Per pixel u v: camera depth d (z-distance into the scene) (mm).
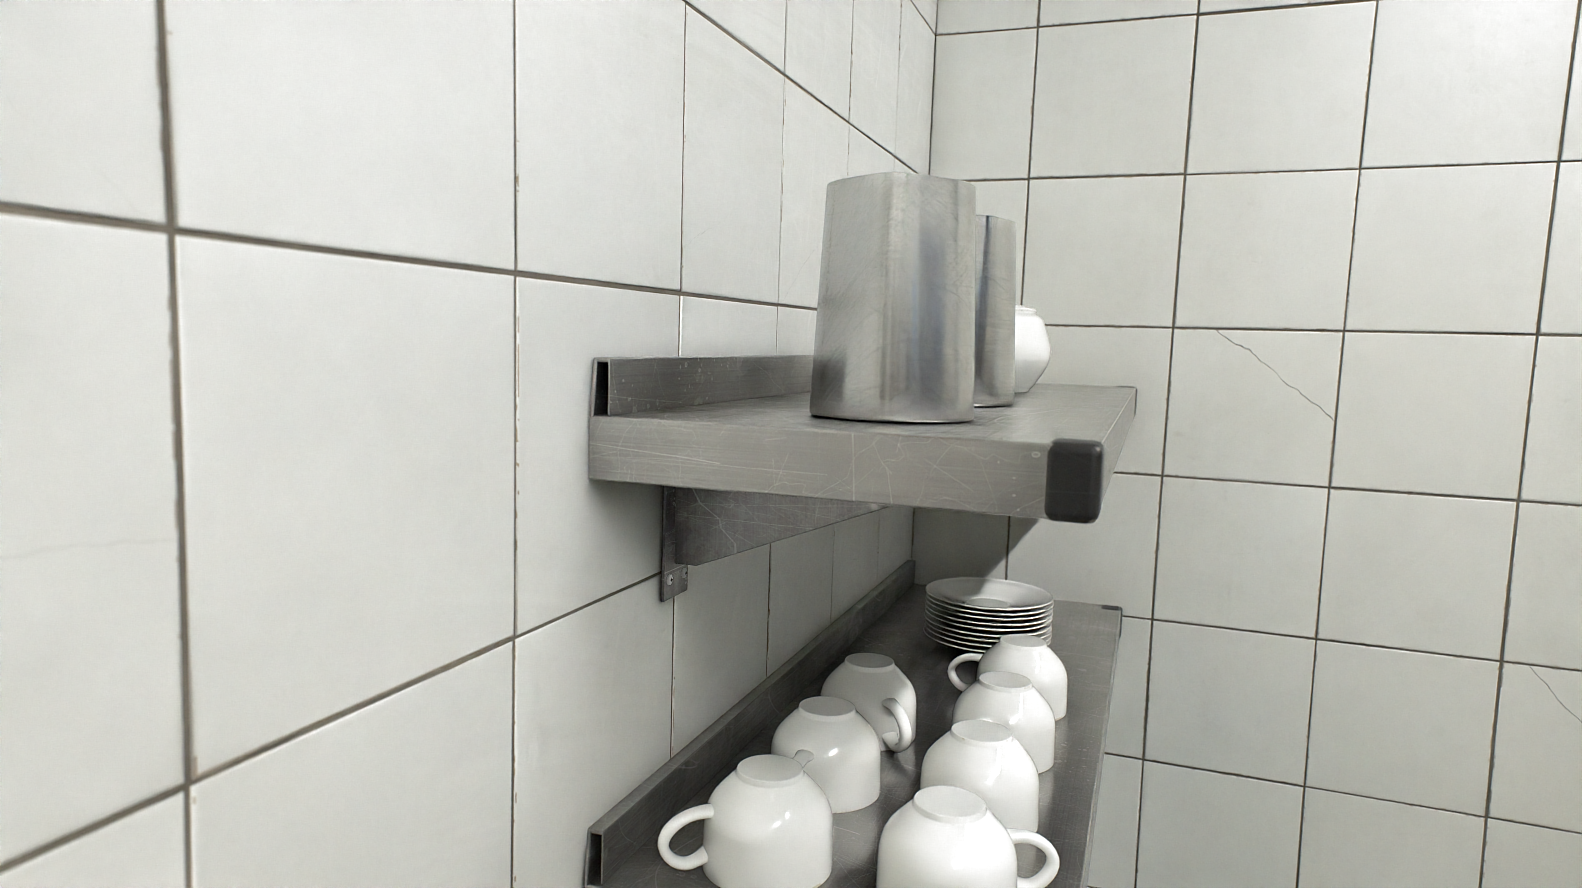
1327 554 1328
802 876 646
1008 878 613
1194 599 1388
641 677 713
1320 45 1280
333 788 445
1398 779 1325
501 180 527
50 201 319
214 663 384
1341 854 1356
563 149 579
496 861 564
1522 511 1253
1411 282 1270
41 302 318
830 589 1132
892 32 1222
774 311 910
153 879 368
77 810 340
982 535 1478
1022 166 1413
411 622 484
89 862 345
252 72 383
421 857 504
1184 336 1362
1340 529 1320
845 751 760
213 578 381
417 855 501
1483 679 1283
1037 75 1396
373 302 448
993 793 716
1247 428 1346
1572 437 1229
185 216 361
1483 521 1267
